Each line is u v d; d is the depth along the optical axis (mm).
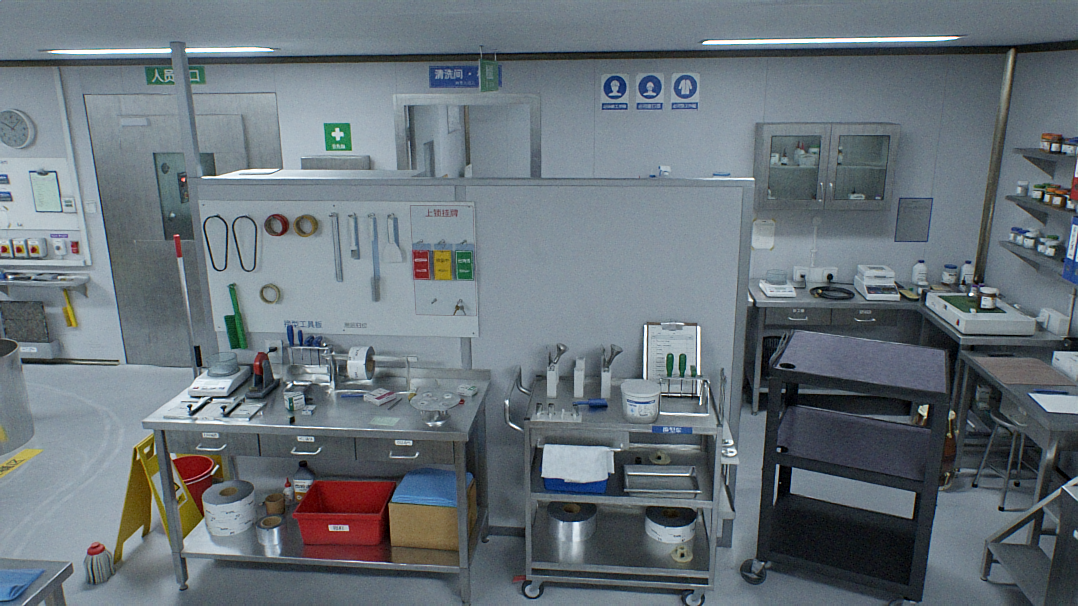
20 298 6255
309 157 5524
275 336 3726
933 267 5429
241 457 3926
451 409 3332
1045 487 3485
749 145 5340
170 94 5680
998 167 5181
